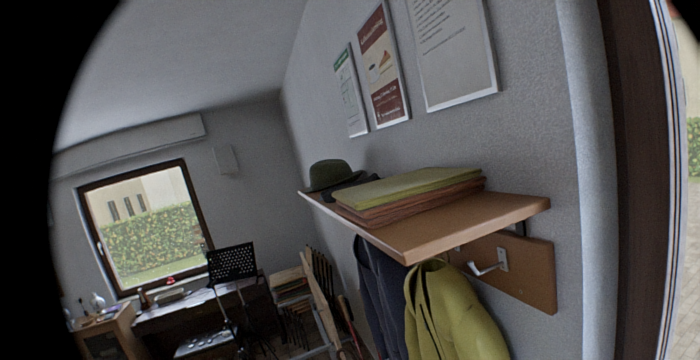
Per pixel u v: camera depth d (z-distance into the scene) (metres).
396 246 0.400
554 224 0.478
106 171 2.748
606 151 0.437
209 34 1.383
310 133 2.169
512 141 0.508
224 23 1.320
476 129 0.581
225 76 2.104
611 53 0.401
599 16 0.399
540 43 0.401
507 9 0.429
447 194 0.555
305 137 2.419
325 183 1.180
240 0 1.161
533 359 0.619
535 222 0.514
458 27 0.519
